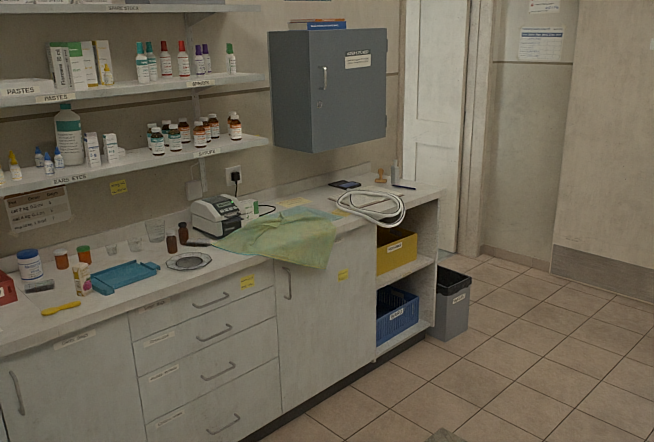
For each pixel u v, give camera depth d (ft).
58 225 6.859
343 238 8.023
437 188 9.398
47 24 6.290
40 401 5.489
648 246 11.233
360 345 8.864
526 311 11.394
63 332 5.399
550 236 12.892
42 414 5.532
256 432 7.962
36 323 5.392
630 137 10.988
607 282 12.008
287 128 8.503
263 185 8.920
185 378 6.641
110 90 6.099
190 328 6.531
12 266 6.551
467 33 12.645
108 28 6.754
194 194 8.003
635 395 8.769
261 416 7.674
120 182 7.280
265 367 7.518
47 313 5.506
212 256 6.859
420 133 14.207
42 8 5.472
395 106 10.704
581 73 11.365
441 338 10.400
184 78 6.878
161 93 7.401
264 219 7.737
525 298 11.928
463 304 10.461
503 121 13.051
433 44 13.345
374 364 9.587
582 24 11.127
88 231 7.133
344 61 8.262
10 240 6.521
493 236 13.996
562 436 7.953
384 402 8.779
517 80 12.564
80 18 6.513
